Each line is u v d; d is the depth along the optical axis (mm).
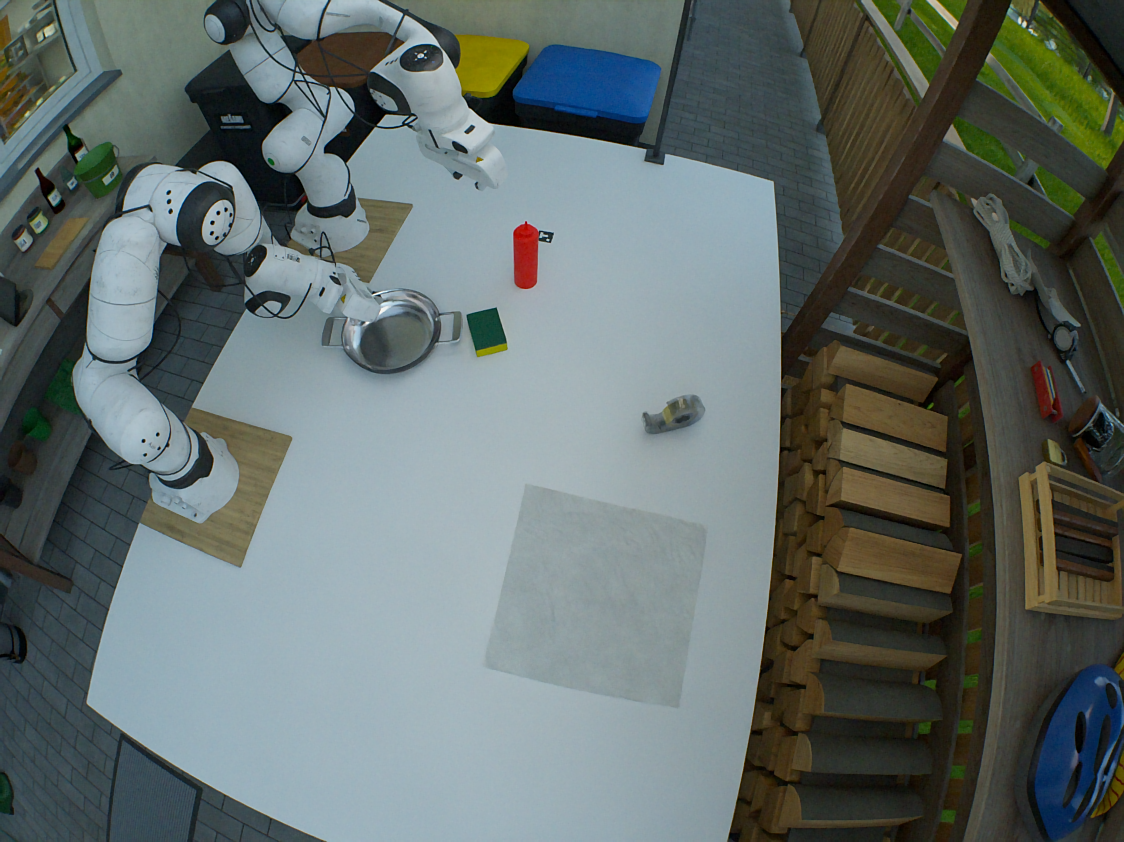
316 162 1011
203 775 715
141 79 1728
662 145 3021
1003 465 614
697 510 1019
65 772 1227
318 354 1135
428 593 920
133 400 631
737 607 935
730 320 1238
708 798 773
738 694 861
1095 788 281
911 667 989
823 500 1210
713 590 949
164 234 603
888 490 1114
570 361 1158
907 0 4711
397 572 933
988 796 404
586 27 1882
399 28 758
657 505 1020
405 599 912
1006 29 8451
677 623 918
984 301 764
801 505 1370
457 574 940
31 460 1555
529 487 1023
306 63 1796
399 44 1904
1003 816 385
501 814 750
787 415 1620
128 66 1601
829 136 3050
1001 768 419
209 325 2254
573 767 795
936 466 1150
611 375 1147
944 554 1004
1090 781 292
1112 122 5630
